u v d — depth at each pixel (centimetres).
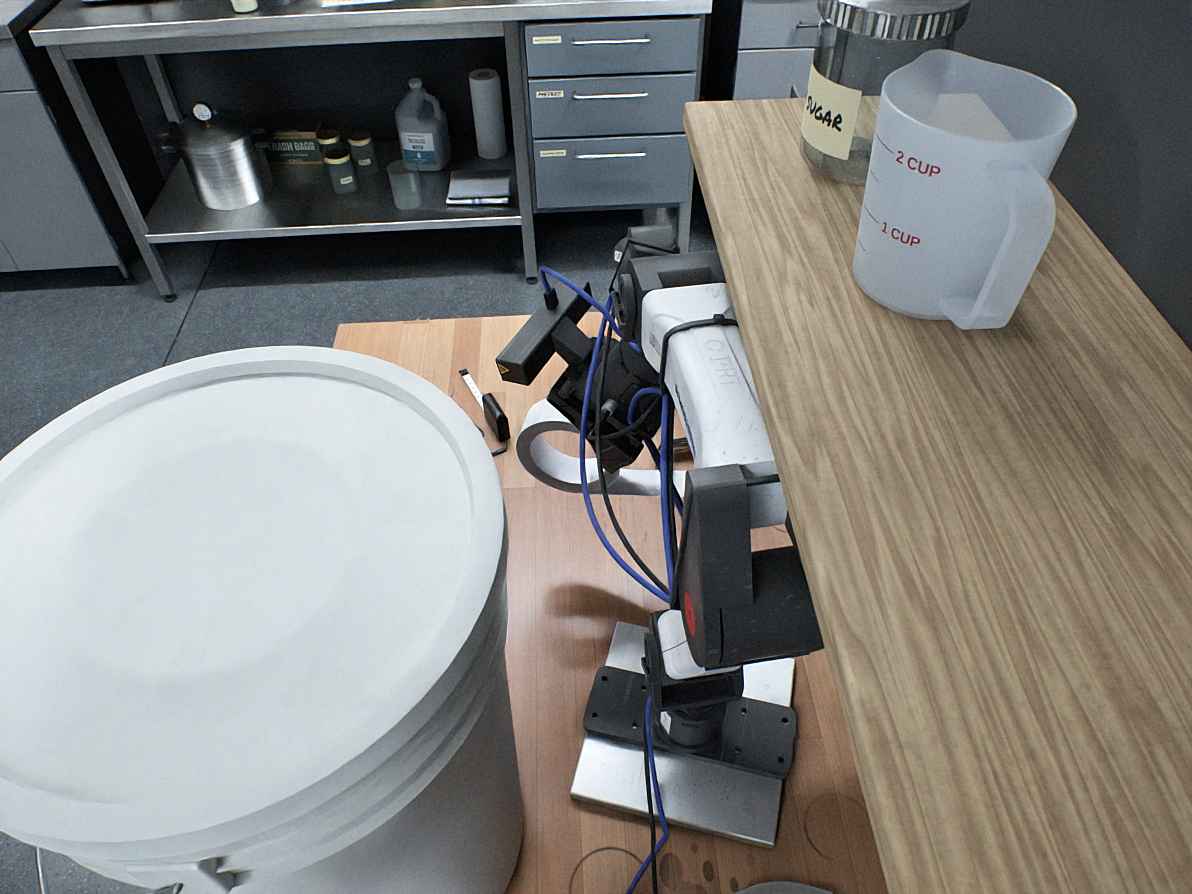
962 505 37.9
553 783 79.1
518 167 252.6
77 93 228.9
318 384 53.0
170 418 51.2
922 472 39.3
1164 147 46.2
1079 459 39.6
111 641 40.5
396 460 48.4
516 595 93.7
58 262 277.3
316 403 51.8
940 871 27.3
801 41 241.1
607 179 254.7
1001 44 62.8
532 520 100.9
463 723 45.8
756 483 44.6
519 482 105.1
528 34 222.4
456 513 45.6
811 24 234.8
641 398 73.4
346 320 272.7
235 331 270.0
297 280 288.6
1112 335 45.9
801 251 51.9
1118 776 29.3
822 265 50.8
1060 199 55.6
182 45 221.7
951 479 38.9
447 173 285.4
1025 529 36.9
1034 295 48.4
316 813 37.8
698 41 226.0
